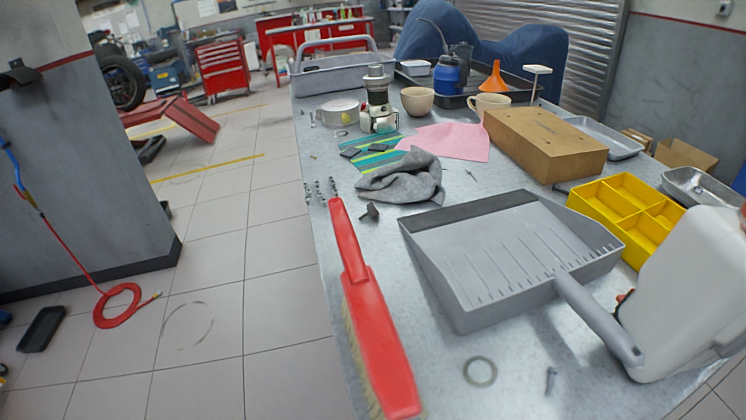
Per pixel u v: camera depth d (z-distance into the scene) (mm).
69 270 1425
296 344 1252
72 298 1442
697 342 181
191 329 1307
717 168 1682
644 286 237
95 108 1071
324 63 1197
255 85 5042
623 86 2326
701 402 821
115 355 1169
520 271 377
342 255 333
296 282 1529
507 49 2345
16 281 1334
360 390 278
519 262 387
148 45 6426
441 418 250
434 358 300
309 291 1480
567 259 384
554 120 627
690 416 795
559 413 237
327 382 1111
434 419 250
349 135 745
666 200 416
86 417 923
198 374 1126
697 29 1552
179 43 5143
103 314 1359
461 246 420
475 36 2090
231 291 1493
